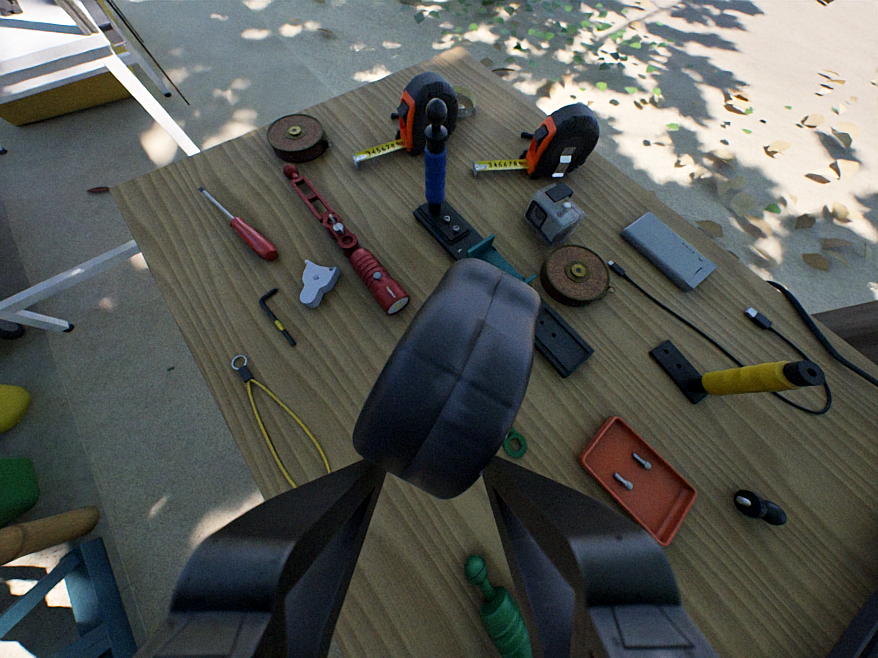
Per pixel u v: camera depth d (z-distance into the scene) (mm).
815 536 321
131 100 1667
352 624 273
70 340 1133
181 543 912
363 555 294
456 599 284
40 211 1350
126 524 923
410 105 441
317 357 368
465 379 85
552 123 434
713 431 359
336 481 88
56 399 1049
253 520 63
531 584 80
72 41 656
